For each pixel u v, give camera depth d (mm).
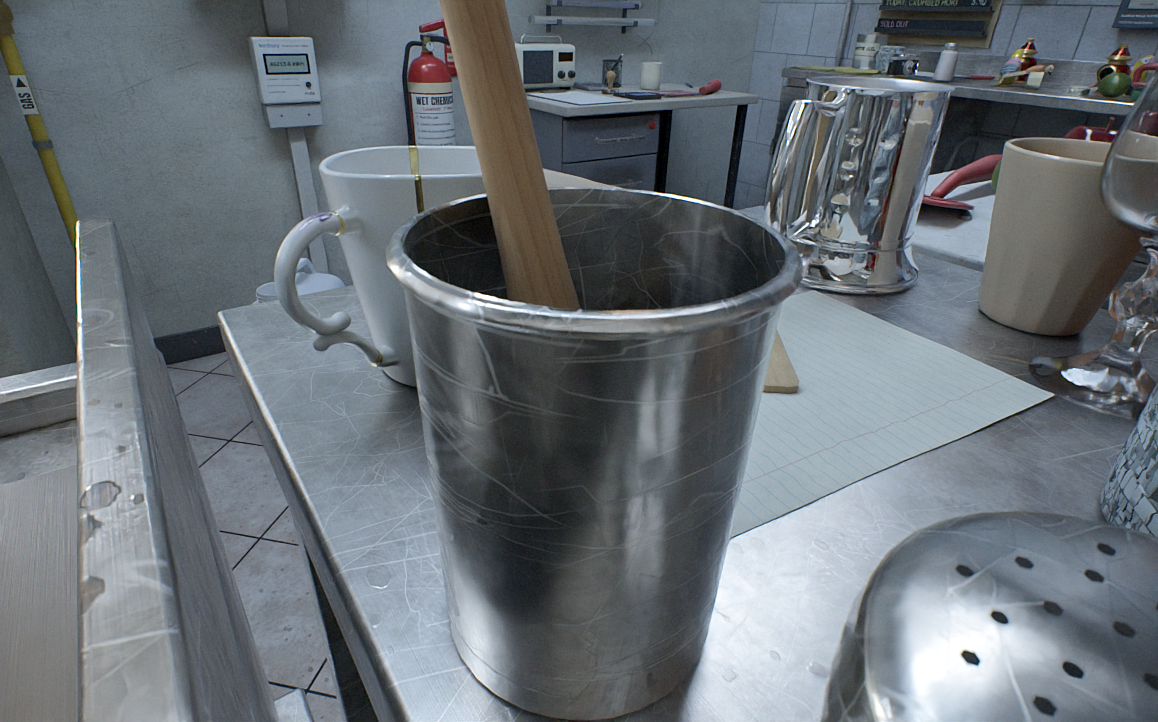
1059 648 69
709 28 2794
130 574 91
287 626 1214
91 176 1768
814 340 352
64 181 1739
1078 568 80
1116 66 1743
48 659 170
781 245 136
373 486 235
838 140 389
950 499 238
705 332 109
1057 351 350
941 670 67
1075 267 340
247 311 365
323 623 426
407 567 202
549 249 162
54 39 1613
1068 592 76
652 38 2644
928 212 601
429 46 2022
